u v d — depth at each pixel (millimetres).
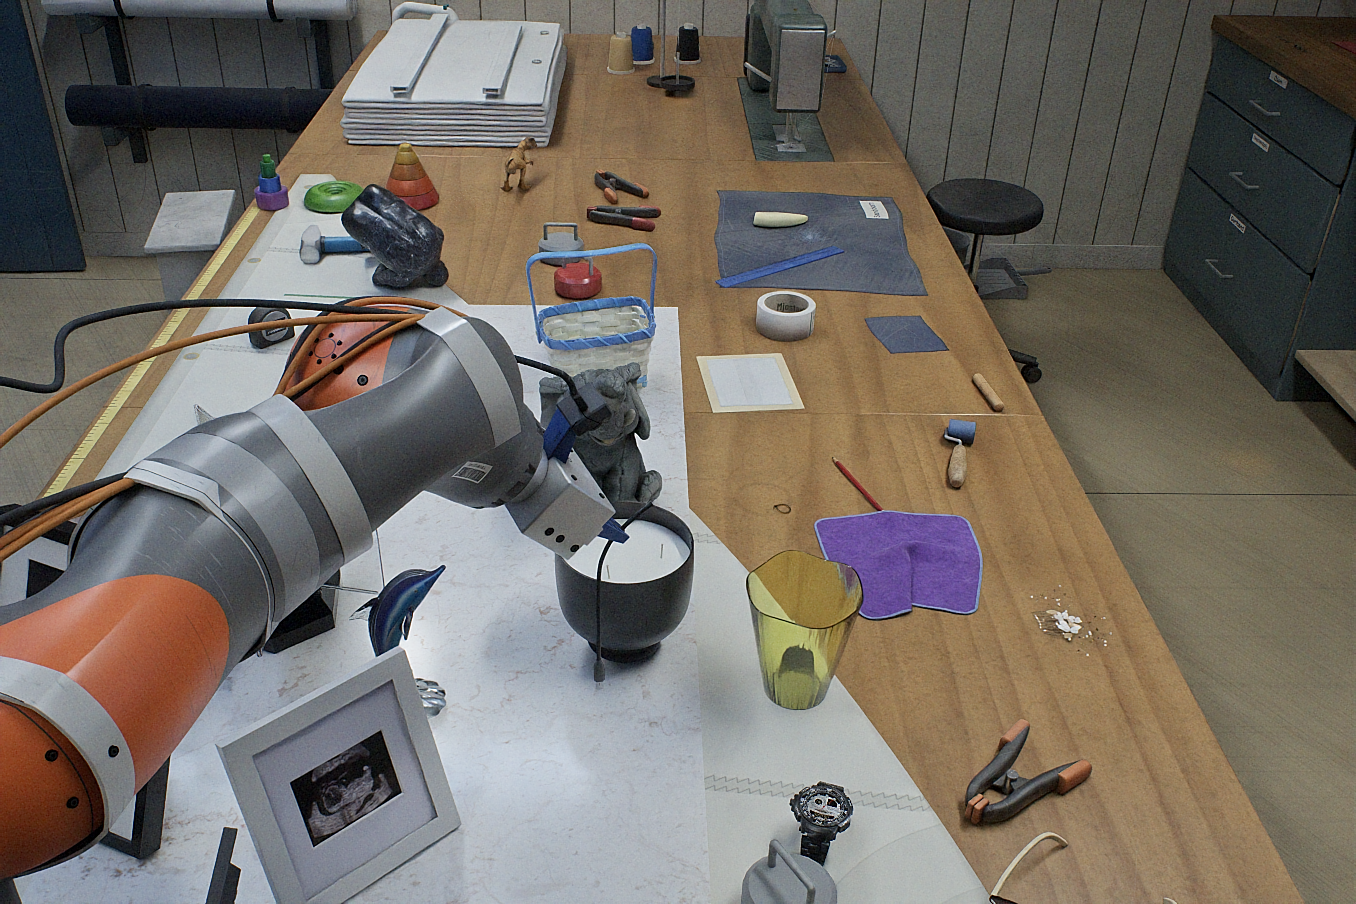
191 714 675
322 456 795
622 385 1510
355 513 809
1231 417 3584
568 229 2595
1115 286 4343
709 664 1469
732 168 2937
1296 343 3566
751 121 3248
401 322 895
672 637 1506
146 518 710
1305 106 3478
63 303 4033
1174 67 4092
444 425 854
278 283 2337
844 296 2348
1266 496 3240
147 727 633
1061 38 4031
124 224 4303
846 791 1307
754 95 3447
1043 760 1352
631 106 3334
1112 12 3991
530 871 1209
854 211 2718
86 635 624
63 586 656
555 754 1339
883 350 2164
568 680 1437
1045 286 4328
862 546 1672
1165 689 1452
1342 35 3786
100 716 606
